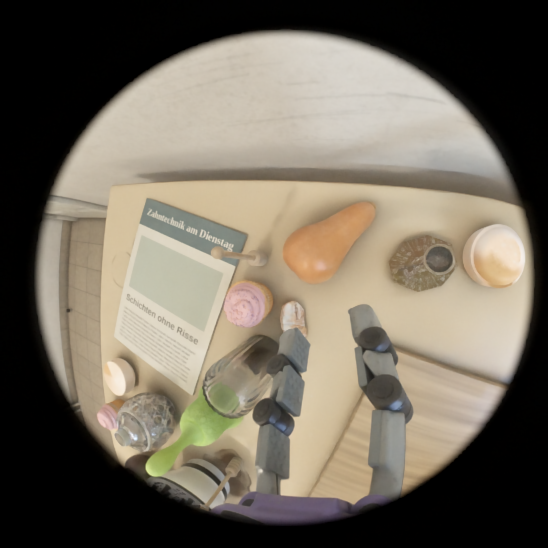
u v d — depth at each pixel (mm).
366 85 150
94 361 1575
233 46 123
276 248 294
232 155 314
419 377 235
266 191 295
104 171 419
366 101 168
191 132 255
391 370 83
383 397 70
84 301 1572
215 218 319
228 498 342
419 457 235
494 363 221
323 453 286
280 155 298
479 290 225
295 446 298
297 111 197
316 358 284
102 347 415
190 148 301
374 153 254
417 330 248
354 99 169
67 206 992
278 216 291
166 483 270
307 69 143
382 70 130
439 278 231
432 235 239
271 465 76
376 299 260
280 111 200
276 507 51
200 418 265
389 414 66
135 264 366
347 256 268
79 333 1624
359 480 258
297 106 190
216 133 254
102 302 406
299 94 173
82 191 616
